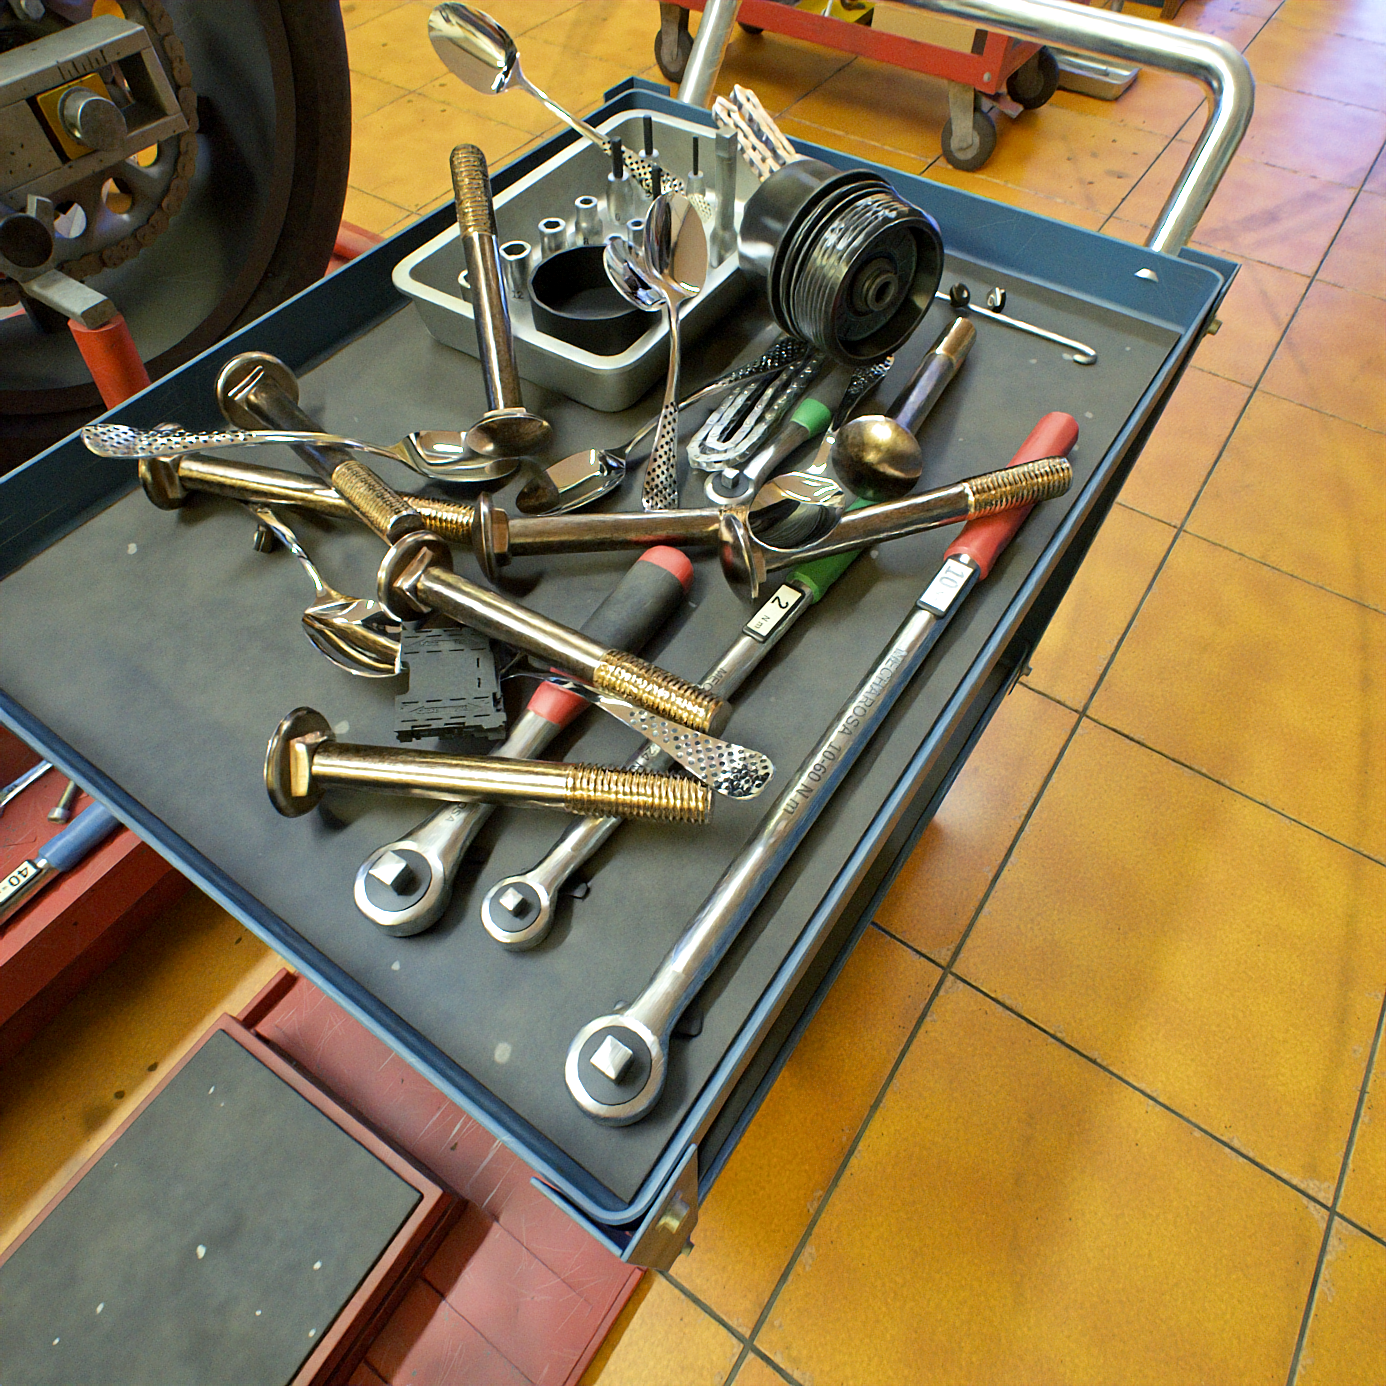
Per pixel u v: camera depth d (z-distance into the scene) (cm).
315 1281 58.6
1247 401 124.9
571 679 33.9
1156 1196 70.3
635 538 39.5
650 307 43.5
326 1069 75.2
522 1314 65.6
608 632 36.3
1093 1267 67.7
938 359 45.1
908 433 38.0
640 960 30.9
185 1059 67.0
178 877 80.3
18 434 70.1
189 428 45.7
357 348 50.4
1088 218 151.4
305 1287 58.4
